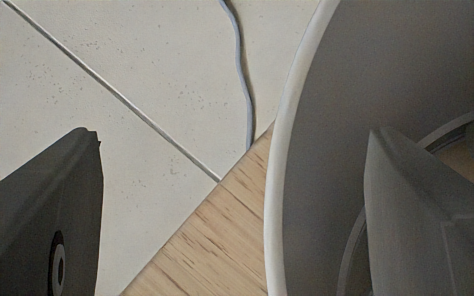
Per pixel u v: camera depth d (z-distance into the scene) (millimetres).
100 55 1578
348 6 319
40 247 115
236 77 1561
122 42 1580
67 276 131
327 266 476
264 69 1561
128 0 1592
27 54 1584
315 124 343
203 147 1543
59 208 124
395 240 133
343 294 552
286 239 306
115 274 1515
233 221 599
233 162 1537
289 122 300
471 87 526
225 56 1568
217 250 596
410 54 428
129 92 1565
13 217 109
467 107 555
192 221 600
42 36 1589
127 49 1578
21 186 120
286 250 304
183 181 1535
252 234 597
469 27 448
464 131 586
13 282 104
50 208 119
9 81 1578
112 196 1536
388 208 137
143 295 593
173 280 594
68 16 1593
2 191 118
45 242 118
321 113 348
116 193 1537
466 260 99
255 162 604
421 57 443
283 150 298
